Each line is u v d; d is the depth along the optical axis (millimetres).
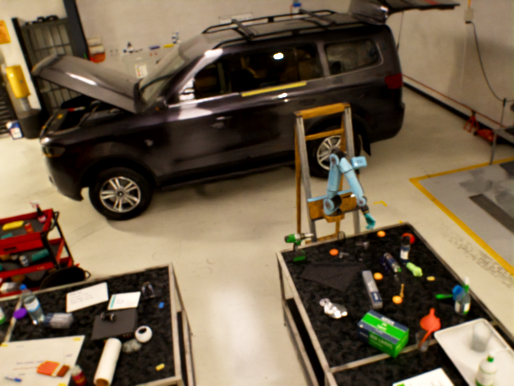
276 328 3878
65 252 5228
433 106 8117
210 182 6400
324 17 5630
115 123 5088
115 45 8937
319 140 5759
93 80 5393
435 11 7583
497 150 6349
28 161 7877
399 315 2783
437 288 2951
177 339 2803
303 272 3238
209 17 9094
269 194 5926
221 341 3811
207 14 9056
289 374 3446
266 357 3614
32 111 8731
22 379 2614
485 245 4537
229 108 5274
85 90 5061
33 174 7342
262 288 4348
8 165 7824
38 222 4384
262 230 5214
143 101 5303
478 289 4007
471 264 4312
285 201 5728
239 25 5748
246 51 5174
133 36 8934
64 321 2952
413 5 5502
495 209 5071
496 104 6563
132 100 5460
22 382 2594
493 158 6150
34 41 8552
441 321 2699
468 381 2282
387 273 3121
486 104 6795
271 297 4225
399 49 9144
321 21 5794
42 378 2611
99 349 2786
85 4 8437
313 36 5305
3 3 8075
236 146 5518
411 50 8679
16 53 8558
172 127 5217
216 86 6890
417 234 3491
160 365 2632
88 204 6212
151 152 5305
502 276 4113
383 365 2472
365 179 6008
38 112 8774
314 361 3147
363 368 2470
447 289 2931
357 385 2379
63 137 5035
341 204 3794
